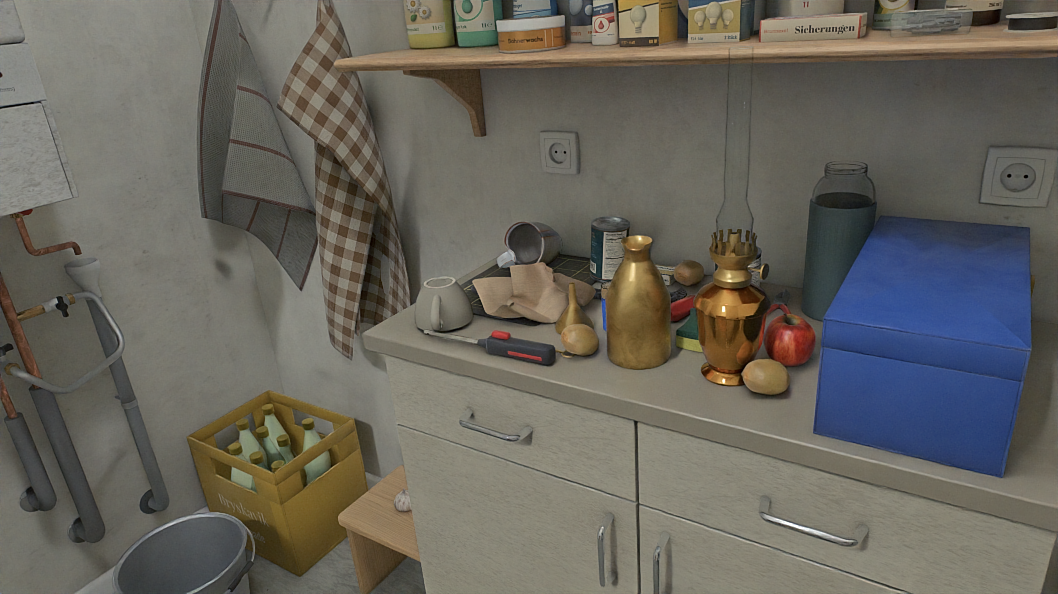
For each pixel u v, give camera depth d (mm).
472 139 1452
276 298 2043
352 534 1688
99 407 1740
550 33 1048
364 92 1565
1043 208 968
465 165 1487
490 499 1154
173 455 1927
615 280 950
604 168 1312
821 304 1044
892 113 1025
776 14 1060
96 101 1628
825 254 1014
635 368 965
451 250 1598
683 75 1169
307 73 1415
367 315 1814
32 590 1674
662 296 939
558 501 1067
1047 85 917
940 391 710
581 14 1134
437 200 1566
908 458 749
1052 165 935
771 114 1116
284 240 1914
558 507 1072
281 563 1871
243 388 2084
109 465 1783
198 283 1912
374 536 1616
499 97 1379
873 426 760
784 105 1101
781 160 1134
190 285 1893
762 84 1107
